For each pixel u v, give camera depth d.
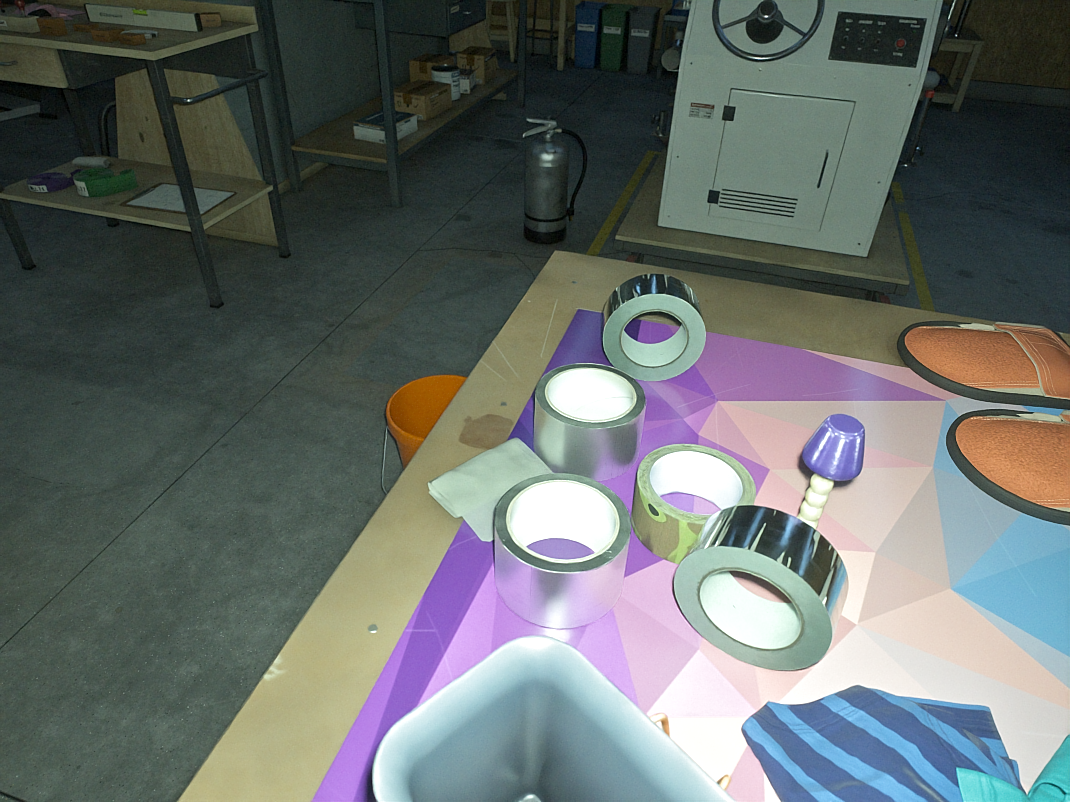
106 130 3.103
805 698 0.558
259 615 1.551
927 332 0.976
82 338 2.392
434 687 0.555
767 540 0.526
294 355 2.353
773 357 0.947
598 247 3.090
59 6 2.577
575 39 5.665
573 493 0.646
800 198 2.626
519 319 1.008
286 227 3.148
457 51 4.647
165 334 2.428
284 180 3.466
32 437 1.988
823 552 0.532
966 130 4.706
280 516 1.783
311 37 3.429
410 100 3.699
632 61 5.621
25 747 1.309
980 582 0.655
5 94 4.487
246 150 2.783
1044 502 0.723
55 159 3.725
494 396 0.862
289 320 2.527
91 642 1.485
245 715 0.535
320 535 1.738
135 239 3.004
